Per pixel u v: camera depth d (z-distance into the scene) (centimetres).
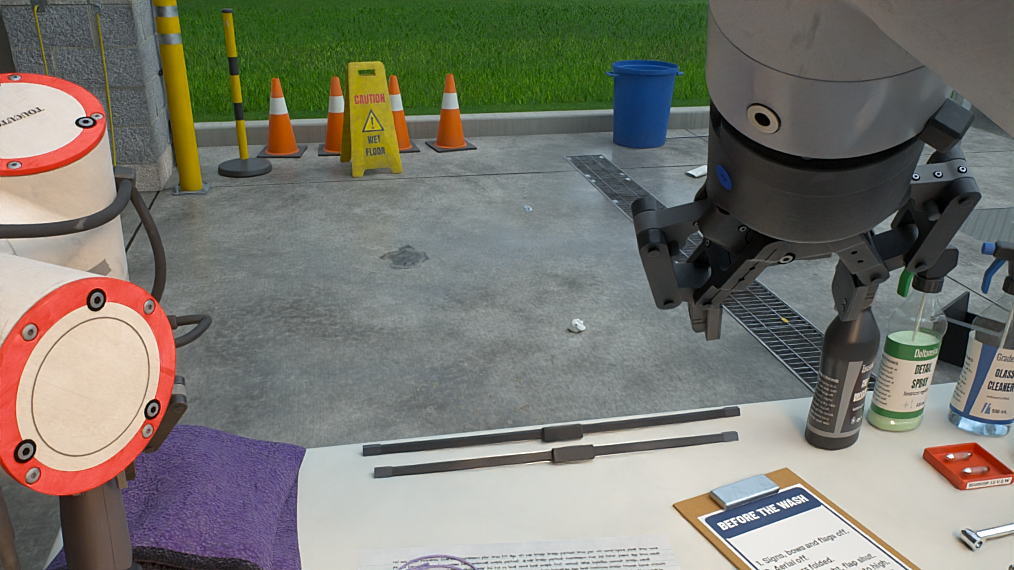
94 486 30.8
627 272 352.7
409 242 382.3
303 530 90.2
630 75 528.1
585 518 92.5
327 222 406.5
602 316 312.8
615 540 89.2
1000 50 15.6
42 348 27.7
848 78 23.1
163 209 422.2
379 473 98.8
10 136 38.5
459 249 374.7
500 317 310.7
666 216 34.9
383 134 479.8
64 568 74.7
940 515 93.5
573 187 465.4
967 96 17.7
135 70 424.0
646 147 546.3
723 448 105.1
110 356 30.4
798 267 359.7
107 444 31.0
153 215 413.5
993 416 106.5
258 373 270.6
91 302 29.1
